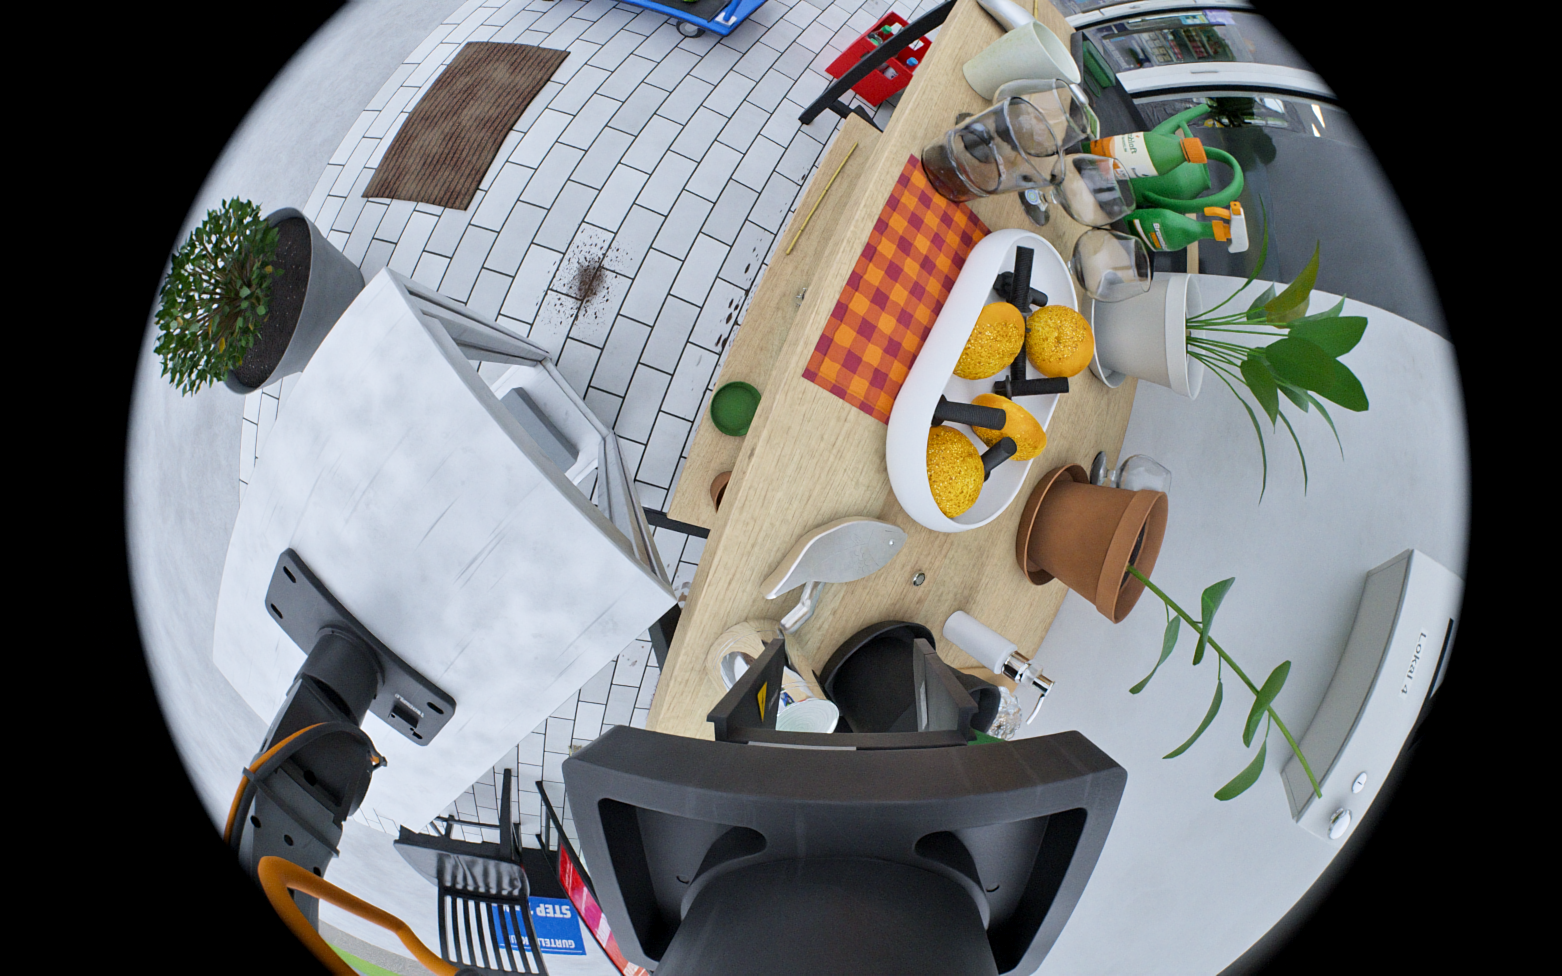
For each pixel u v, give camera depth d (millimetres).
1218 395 413
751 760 64
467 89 463
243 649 94
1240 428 376
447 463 192
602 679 1171
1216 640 350
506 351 478
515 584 230
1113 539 338
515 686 243
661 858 64
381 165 430
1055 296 339
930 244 291
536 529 229
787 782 56
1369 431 150
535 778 1133
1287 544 283
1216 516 398
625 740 67
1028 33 155
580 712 1162
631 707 1245
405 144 445
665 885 63
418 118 424
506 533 220
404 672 189
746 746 69
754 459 279
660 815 66
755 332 924
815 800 51
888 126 263
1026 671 339
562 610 249
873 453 322
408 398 169
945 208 287
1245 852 142
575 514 239
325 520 150
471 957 370
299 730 69
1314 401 195
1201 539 413
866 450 318
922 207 278
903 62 917
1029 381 327
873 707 309
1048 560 427
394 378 161
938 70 239
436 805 219
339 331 129
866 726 306
